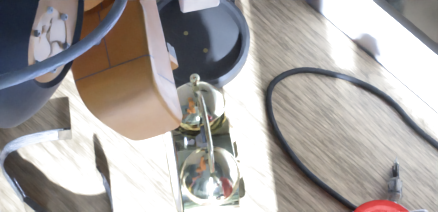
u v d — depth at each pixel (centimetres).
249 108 113.7
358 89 114.9
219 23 116.0
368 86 114.5
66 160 111.0
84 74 81.2
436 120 114.1
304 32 116.8
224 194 98.4
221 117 101.6
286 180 111.2
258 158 111.9
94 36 62.3
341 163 112.1
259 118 113.3
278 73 115.1
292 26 116.9
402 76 114.9
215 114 100.1
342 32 117.6
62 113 112.6
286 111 113.7
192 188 98.1
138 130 84.2
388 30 110.7
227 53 114.9
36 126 112.0
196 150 98.9
